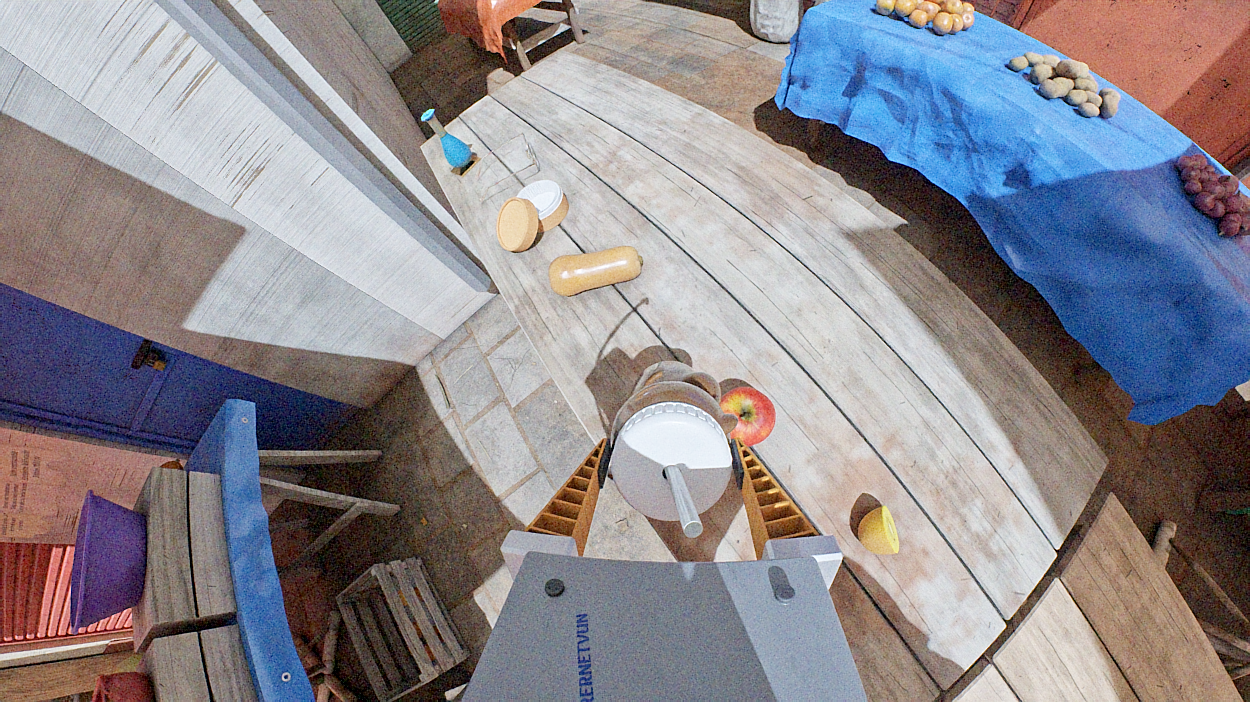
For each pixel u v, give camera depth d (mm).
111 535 314
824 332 391
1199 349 306
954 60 640
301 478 1522
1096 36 599
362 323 1192
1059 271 643
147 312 567
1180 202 307
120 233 420
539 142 670
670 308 455
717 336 426
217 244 638
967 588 241
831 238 431
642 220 519
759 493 142
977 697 203
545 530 131
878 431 335
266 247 754
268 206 688
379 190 826
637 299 472
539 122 704
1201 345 300
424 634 922
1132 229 394
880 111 919
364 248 995
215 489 621
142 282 520
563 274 452
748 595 83
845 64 898
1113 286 492
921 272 379
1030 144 549
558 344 479
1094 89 435
